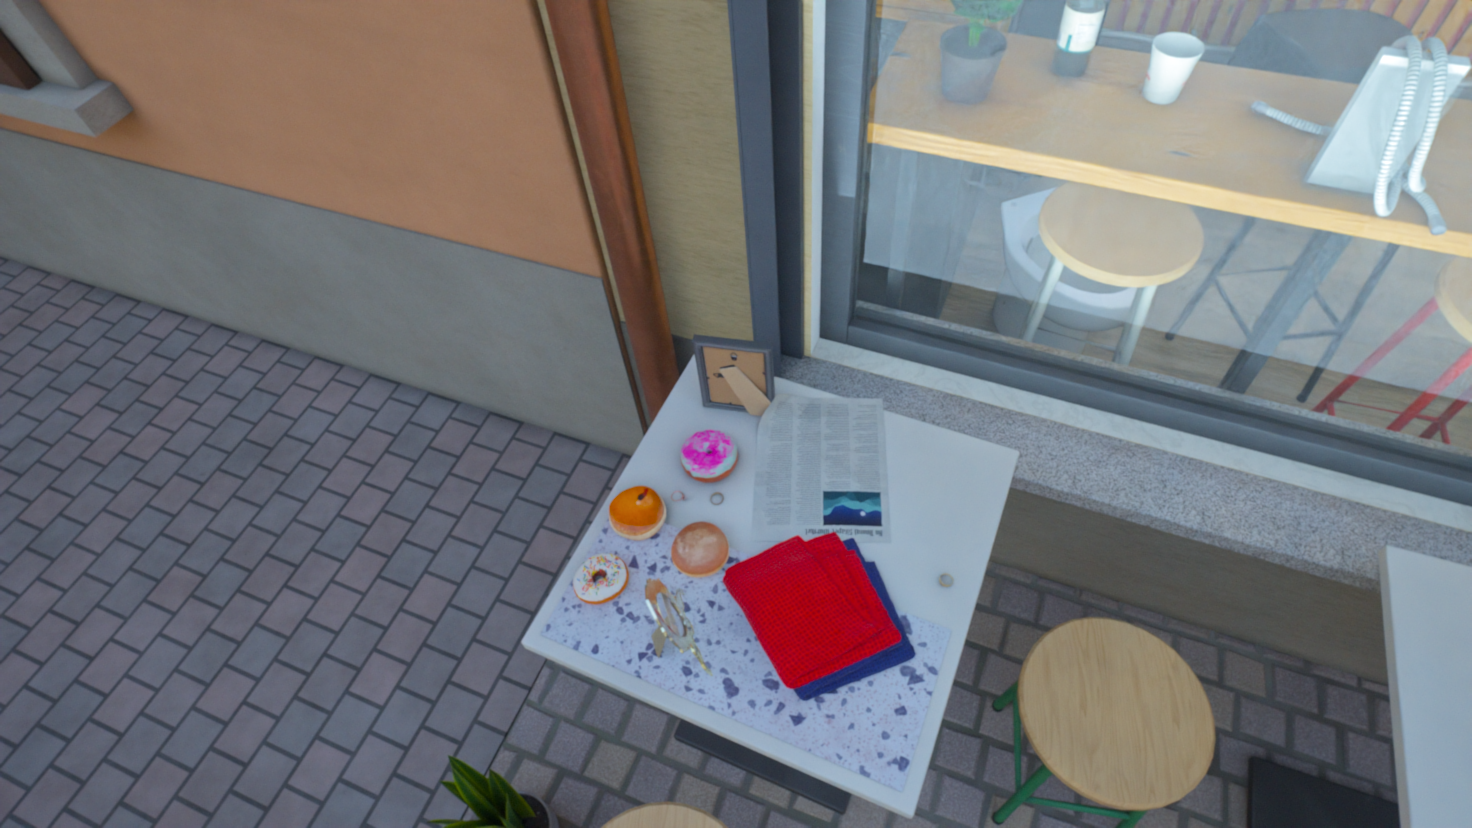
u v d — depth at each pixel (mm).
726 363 1359
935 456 1374
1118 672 1430
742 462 1389
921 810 1730
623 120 1295
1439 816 1019
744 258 1548
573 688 1922
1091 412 1577
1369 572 1355
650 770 1806
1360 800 1661
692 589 1256
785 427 1426
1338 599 1651
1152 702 1397
